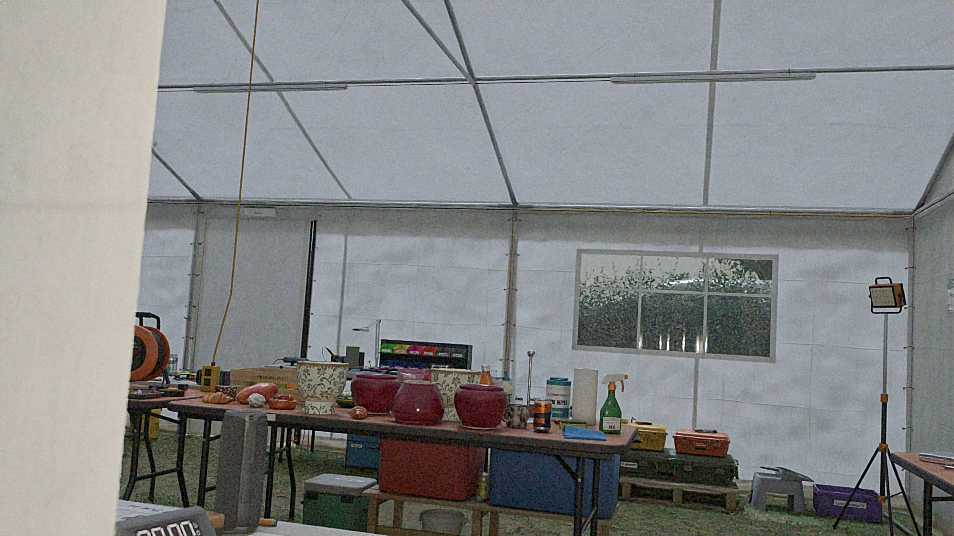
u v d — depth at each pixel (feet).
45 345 1.694
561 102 17.755
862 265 19.444
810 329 19.605
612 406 9.851
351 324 22.715
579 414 10.684
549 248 21.460
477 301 21.831
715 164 18.872
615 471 11.919
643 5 14.789
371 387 10.191
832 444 19.232
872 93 16.010
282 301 23.342
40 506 1.659
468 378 10.114
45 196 1.730
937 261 17.301
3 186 1.760
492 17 15.742
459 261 22.065
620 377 9.915
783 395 19.618
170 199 24.629
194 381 13.746
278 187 23.213
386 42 16.853
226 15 16.768
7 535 1.673
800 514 17.731
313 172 22.063
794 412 19.516
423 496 12.408
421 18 13.801
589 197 21.169
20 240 1.736
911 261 19.171
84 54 1.740
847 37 14.788
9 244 1.742
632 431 10.209
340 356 21.823
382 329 22.452
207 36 17.512
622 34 15.574
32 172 1.745
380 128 19.676
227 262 23.928
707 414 20.028
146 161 1.676
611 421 9.814
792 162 18.374
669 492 19.397
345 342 22.704
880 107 16.339
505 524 15.087
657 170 19.470
